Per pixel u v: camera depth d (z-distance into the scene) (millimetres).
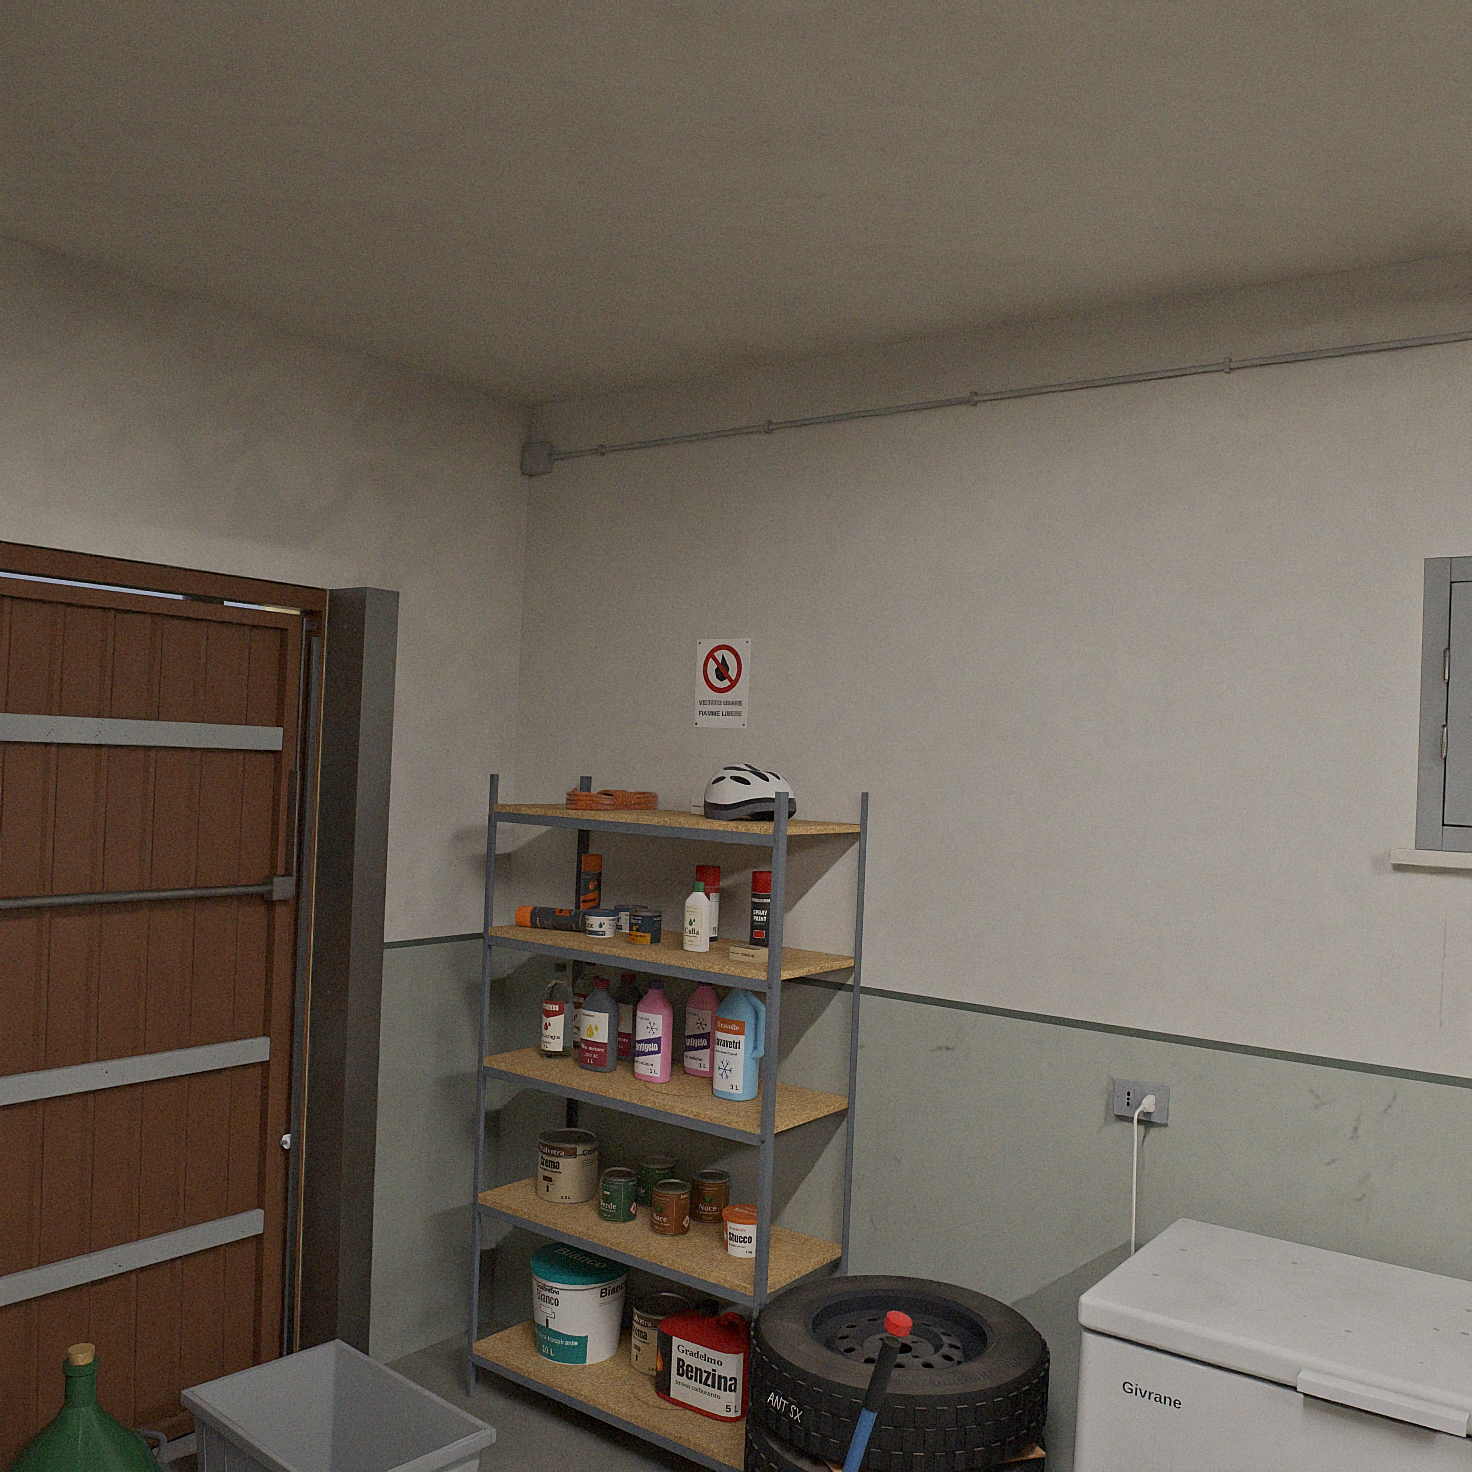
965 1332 2868
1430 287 2564
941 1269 3120
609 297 3038
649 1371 3393
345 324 3304
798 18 1843
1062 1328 2936
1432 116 2014
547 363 3582
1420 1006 2533
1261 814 2726
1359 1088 2592
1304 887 2670
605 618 3831
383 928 3446
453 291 3035
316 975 3443
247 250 2815
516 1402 3494
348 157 2345
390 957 3665
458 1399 3494
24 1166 2912
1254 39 1832
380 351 3525
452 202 2531
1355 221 2421
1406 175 2221
